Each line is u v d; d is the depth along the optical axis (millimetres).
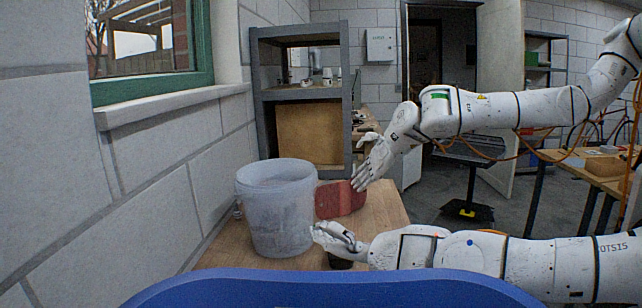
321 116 1212
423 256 354
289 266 620
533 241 282
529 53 2754
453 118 545
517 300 193
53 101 272
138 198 450
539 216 2206
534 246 271
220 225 794
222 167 829
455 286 233
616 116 3135
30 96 234
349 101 1110
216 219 767
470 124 552
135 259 421
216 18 967
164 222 525
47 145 263
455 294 233
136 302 207
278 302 252
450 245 324
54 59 267
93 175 346
